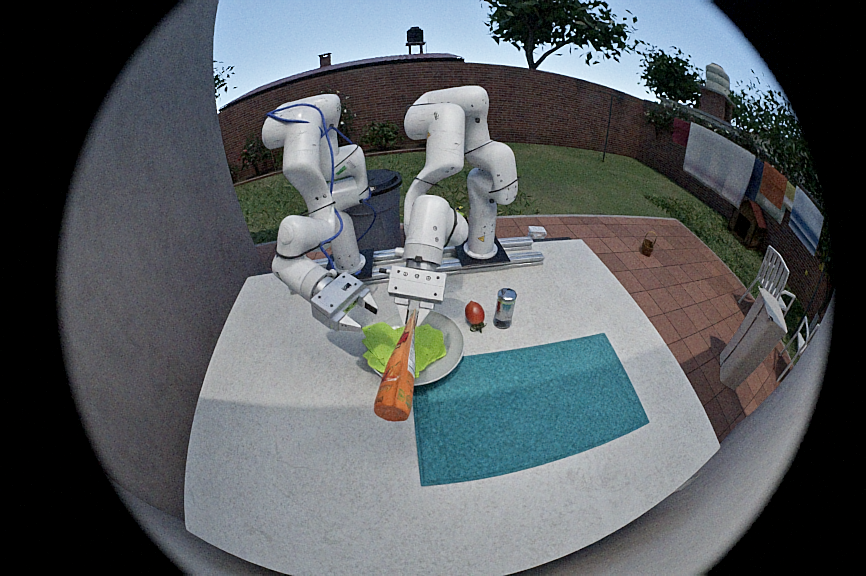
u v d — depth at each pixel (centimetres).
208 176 126.2
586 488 42.7
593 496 40.7
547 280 96.2
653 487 37.8
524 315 83.6
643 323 78.0
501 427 56.6
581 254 109.0
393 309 86.6
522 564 31.1
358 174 76.3
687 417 49.3
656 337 72.9
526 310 85.2
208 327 128.1
